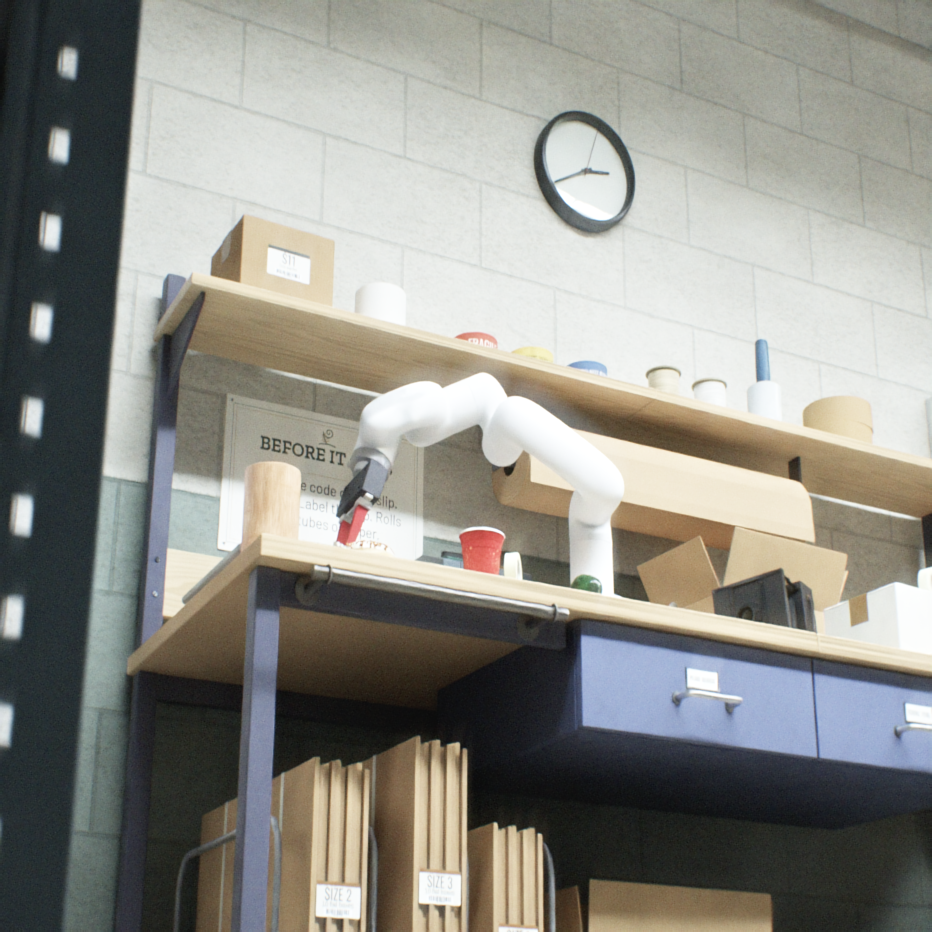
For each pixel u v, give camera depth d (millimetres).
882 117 4353
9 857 373
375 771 2469
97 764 2808
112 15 452
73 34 444
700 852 3373
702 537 3372
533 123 3732
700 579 3083
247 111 3354
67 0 446
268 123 3371
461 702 2839
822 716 2671
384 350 3096
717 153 4001
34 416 2922
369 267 3391
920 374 4131
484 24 3747
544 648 2582
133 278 3113
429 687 2927
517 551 3367
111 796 2803
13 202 421
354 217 3409
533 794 2953
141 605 2877
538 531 3407
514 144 3685
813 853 3518
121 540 2948
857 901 3539
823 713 2674
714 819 3415
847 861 3557
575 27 3887
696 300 3823
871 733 2713
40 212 423
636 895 2563
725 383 3507
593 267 3695
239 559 2322
